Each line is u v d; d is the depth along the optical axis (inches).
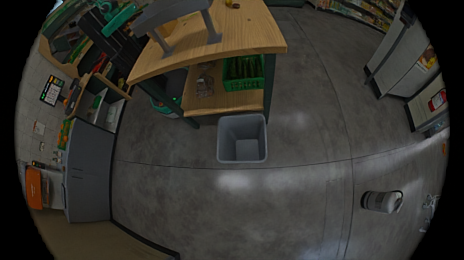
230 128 37.02
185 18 23.62
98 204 37.33
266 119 40.82
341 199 31.87
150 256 27.70
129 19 59.83
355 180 32.39
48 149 19.24
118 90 56.70
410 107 24.77
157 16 10.34
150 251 30.90
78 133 32.84
